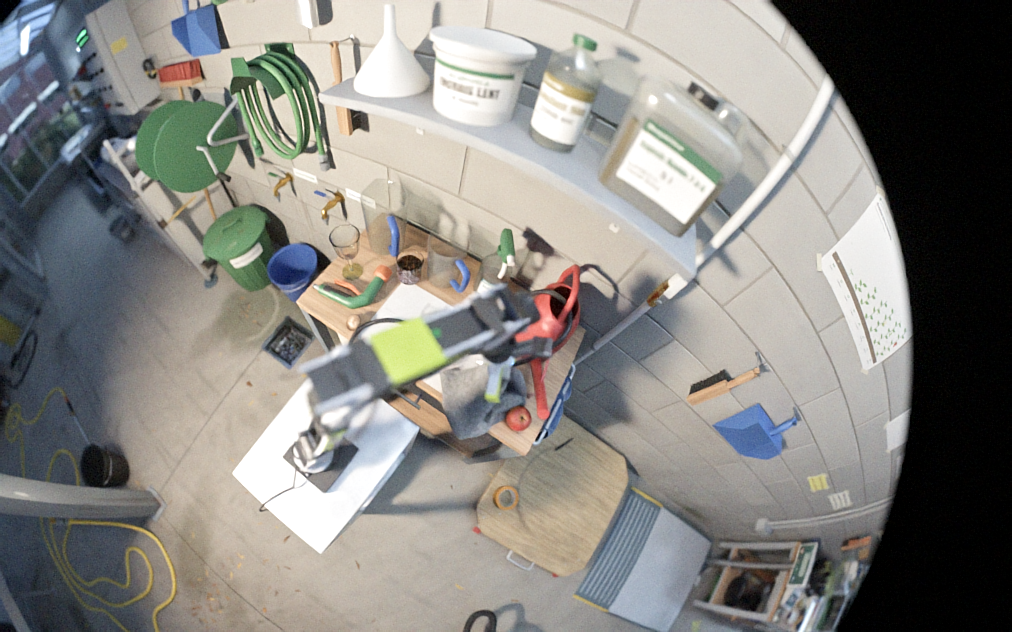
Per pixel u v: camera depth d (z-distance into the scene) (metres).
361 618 1.279
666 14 0.142
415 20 0.423
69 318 1.924
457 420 0.810
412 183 0.908
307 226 1.567
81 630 0.985
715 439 0.801
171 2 0.447
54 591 1.062
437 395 0.859
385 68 0.447
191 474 1.526
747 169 0.250
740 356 0.530
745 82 0.127
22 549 1.128
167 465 1.538
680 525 1.294
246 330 1.820
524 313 0.459
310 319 1.037
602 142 0.457
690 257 0.364
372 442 0.785
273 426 0.800
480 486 1.512
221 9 0.495
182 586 1.286
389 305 0.951
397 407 1.435
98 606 1.124
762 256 0.331
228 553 1.383
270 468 0.762
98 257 2.145
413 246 1.027
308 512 0.726
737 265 0.402
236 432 1.614
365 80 0.475
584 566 1.212
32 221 2.596
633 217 0.385
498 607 1.281
